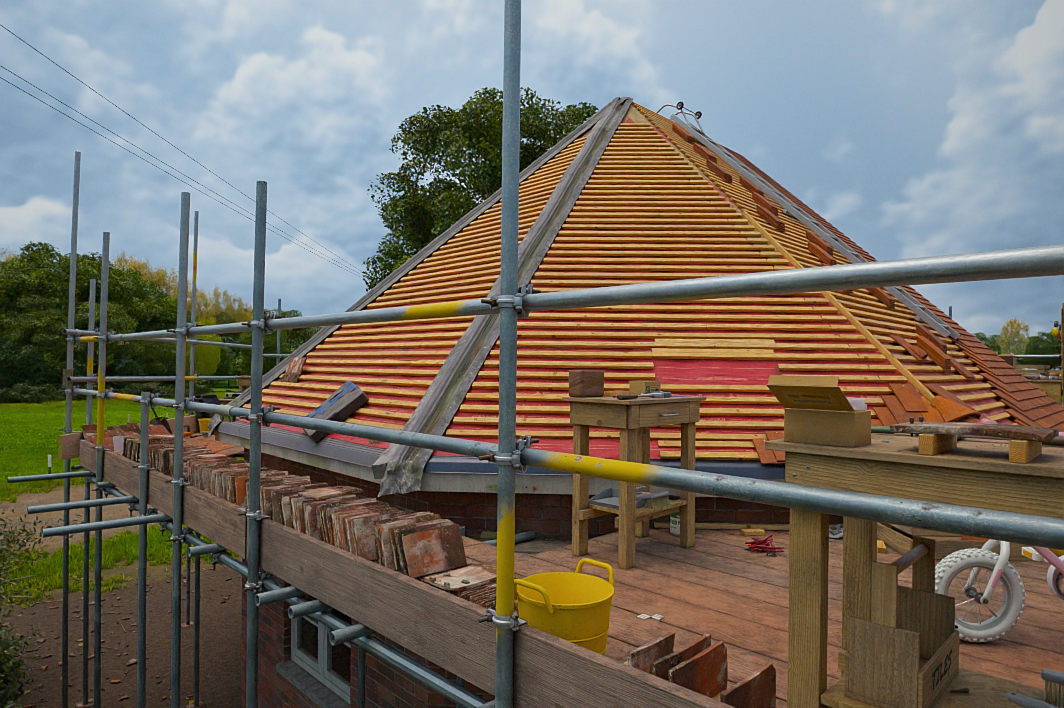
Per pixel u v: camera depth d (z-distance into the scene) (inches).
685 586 107.32
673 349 171.74
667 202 228.72
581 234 215.41
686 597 102.14
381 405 177.59
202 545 132.37
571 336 177.34
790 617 55.91
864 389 159.17
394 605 87.89
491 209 267.34
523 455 71.70
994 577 82.56
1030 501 43.59
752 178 282.60
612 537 138.07
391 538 95.32
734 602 99.99
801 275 50.64
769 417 154.74
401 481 144.33
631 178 243.94
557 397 159.83
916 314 235.95
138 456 189.96
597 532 152.79
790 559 56.09
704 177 244.04
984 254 42.26
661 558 123.06
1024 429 45.52
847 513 47.83
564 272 200.67
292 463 208.66
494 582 90.53
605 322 182.46
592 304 65.82
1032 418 197.47
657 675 62.59
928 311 245.58
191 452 171.44
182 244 149.73
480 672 75.25
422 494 157.00
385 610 89.38
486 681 74.49
